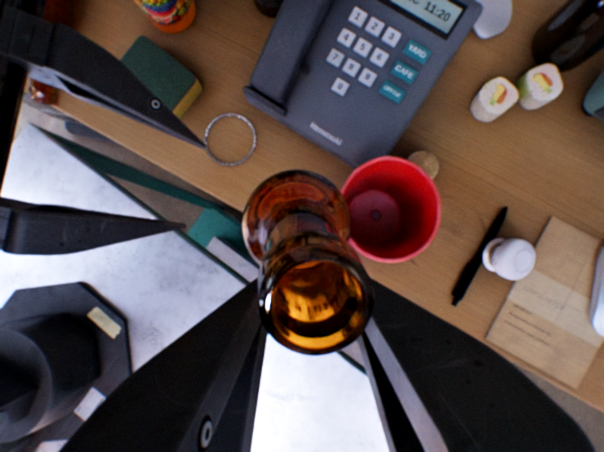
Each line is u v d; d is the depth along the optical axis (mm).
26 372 353
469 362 60
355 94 388
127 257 435
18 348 354
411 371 60
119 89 152
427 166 385
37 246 143
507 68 424
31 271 442
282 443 417
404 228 401
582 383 406
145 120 179
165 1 391
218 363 68
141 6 400
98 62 144
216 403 65
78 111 452
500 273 382
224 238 1197
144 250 435
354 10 367
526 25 424
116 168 623
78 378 387
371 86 383
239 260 1089
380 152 395
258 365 97
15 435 351
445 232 421
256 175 436
